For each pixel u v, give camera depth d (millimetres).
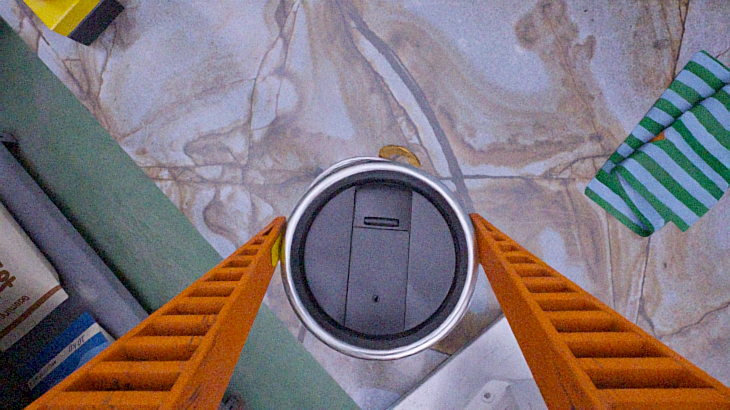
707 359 449
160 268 1334
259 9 449
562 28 431
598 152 439
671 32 424
